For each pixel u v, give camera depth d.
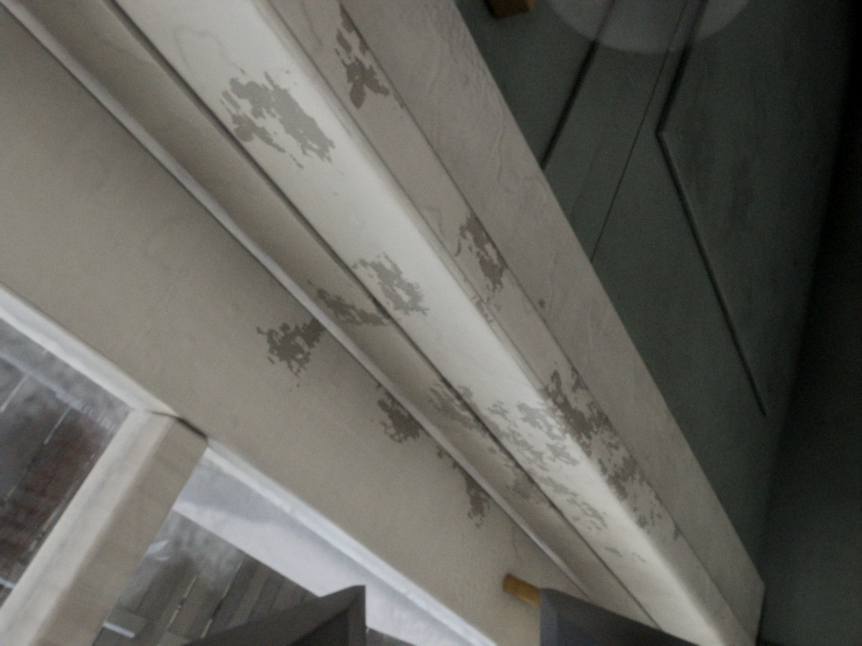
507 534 0.436
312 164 0.222
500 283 0.262
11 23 0.214
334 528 0.328
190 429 0.267
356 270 0.266
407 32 0.269
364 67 0.204
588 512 0.385
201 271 0.265
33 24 0.225
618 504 0.360
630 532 0.385
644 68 0.486
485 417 0.334
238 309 0.278
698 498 0.544
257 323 0.285
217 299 0.271
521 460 0.361
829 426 0.805
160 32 0.199
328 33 0.193
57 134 0.225
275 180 0.238
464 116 0.299
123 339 0.243
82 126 0.231
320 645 0.072
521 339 0.275
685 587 0.431
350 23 0.200
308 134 0.210
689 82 0.536
